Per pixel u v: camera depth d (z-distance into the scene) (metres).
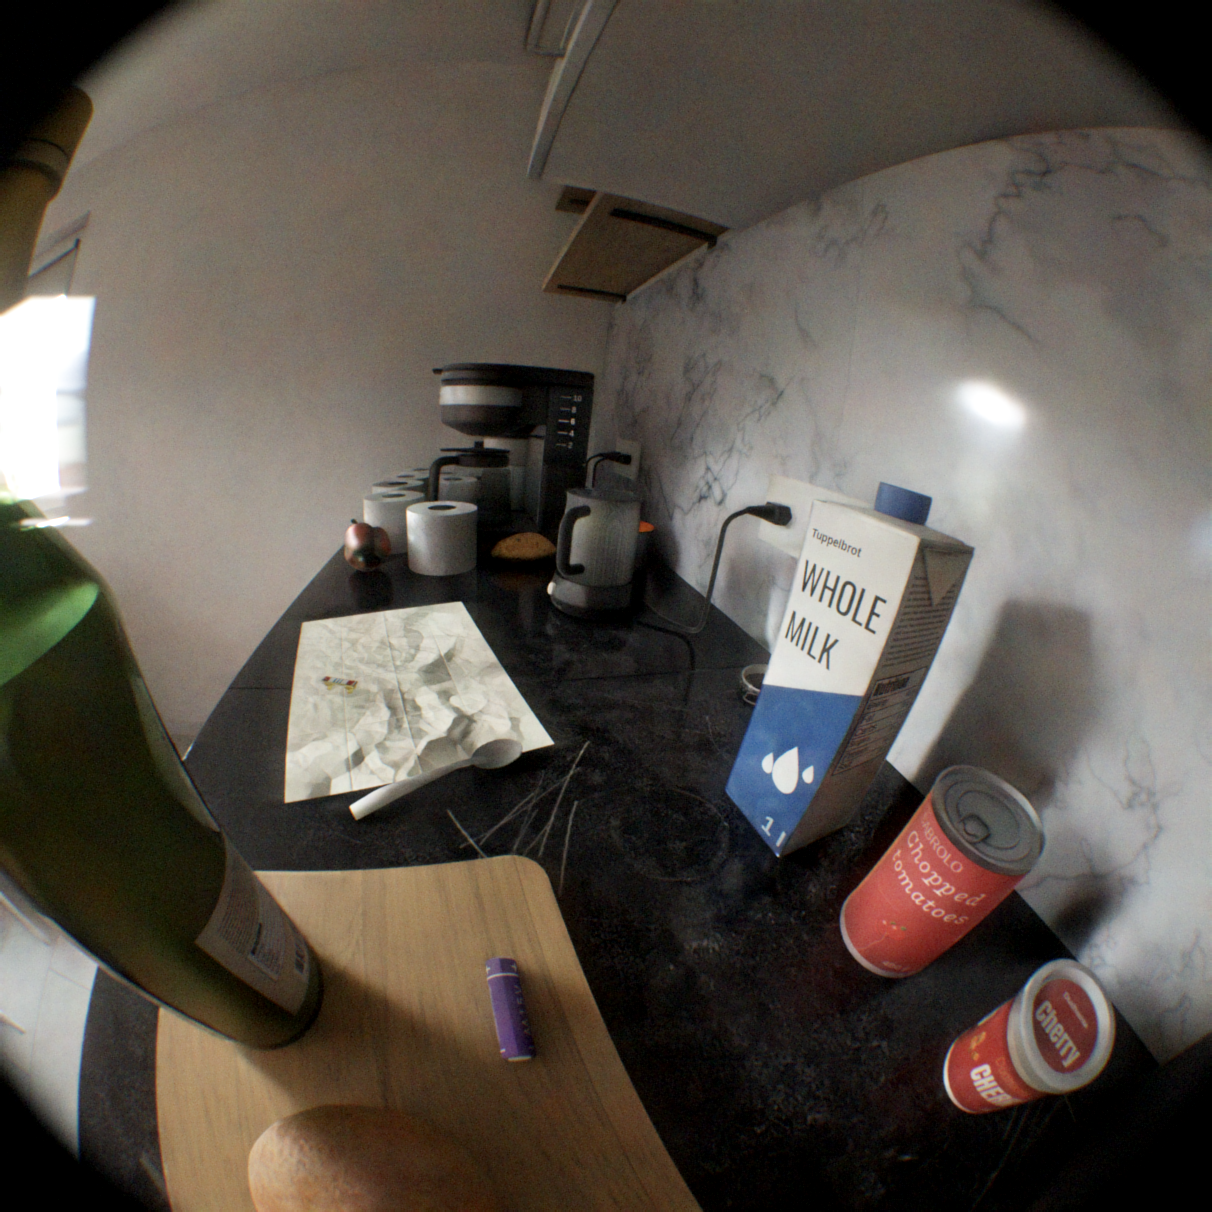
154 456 0.797
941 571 0.176
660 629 0.554
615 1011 0.155
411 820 0.246
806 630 0.230
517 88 0.621
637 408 0.919
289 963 0.098
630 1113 0.097
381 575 0.613
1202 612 0.091
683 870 0.241
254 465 0.959
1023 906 0.183
